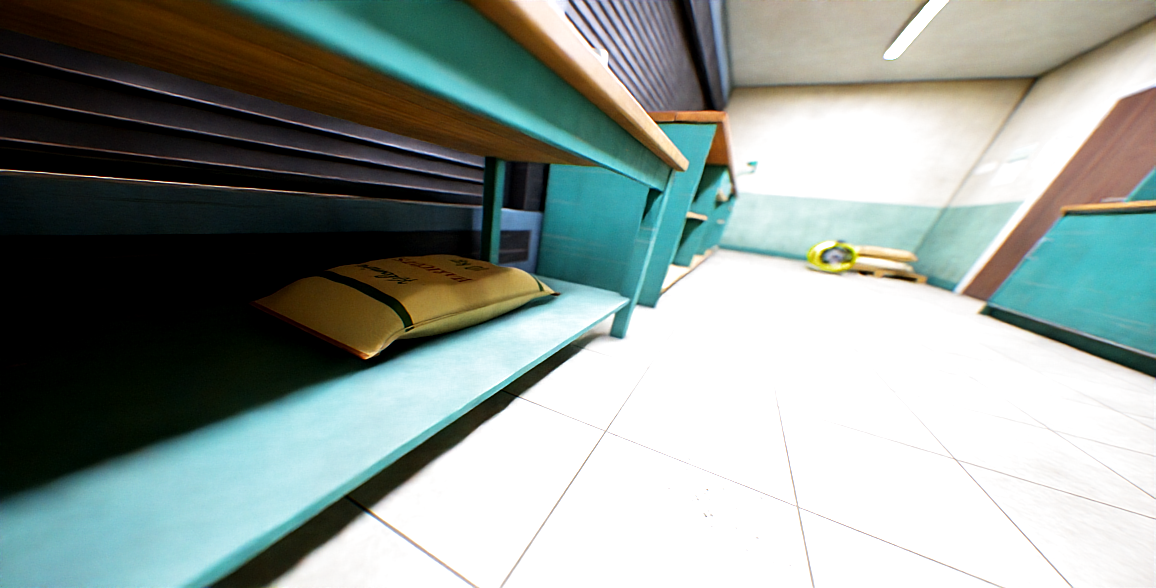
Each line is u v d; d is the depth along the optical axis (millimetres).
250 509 231
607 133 422
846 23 2712
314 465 272
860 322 1536
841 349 1132
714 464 522
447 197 1079
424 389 394
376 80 375
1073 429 768
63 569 186
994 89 3305
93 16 289
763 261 3894
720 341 1072
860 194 4032
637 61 1903
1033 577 397
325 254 731
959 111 3456
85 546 198
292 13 137
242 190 597
